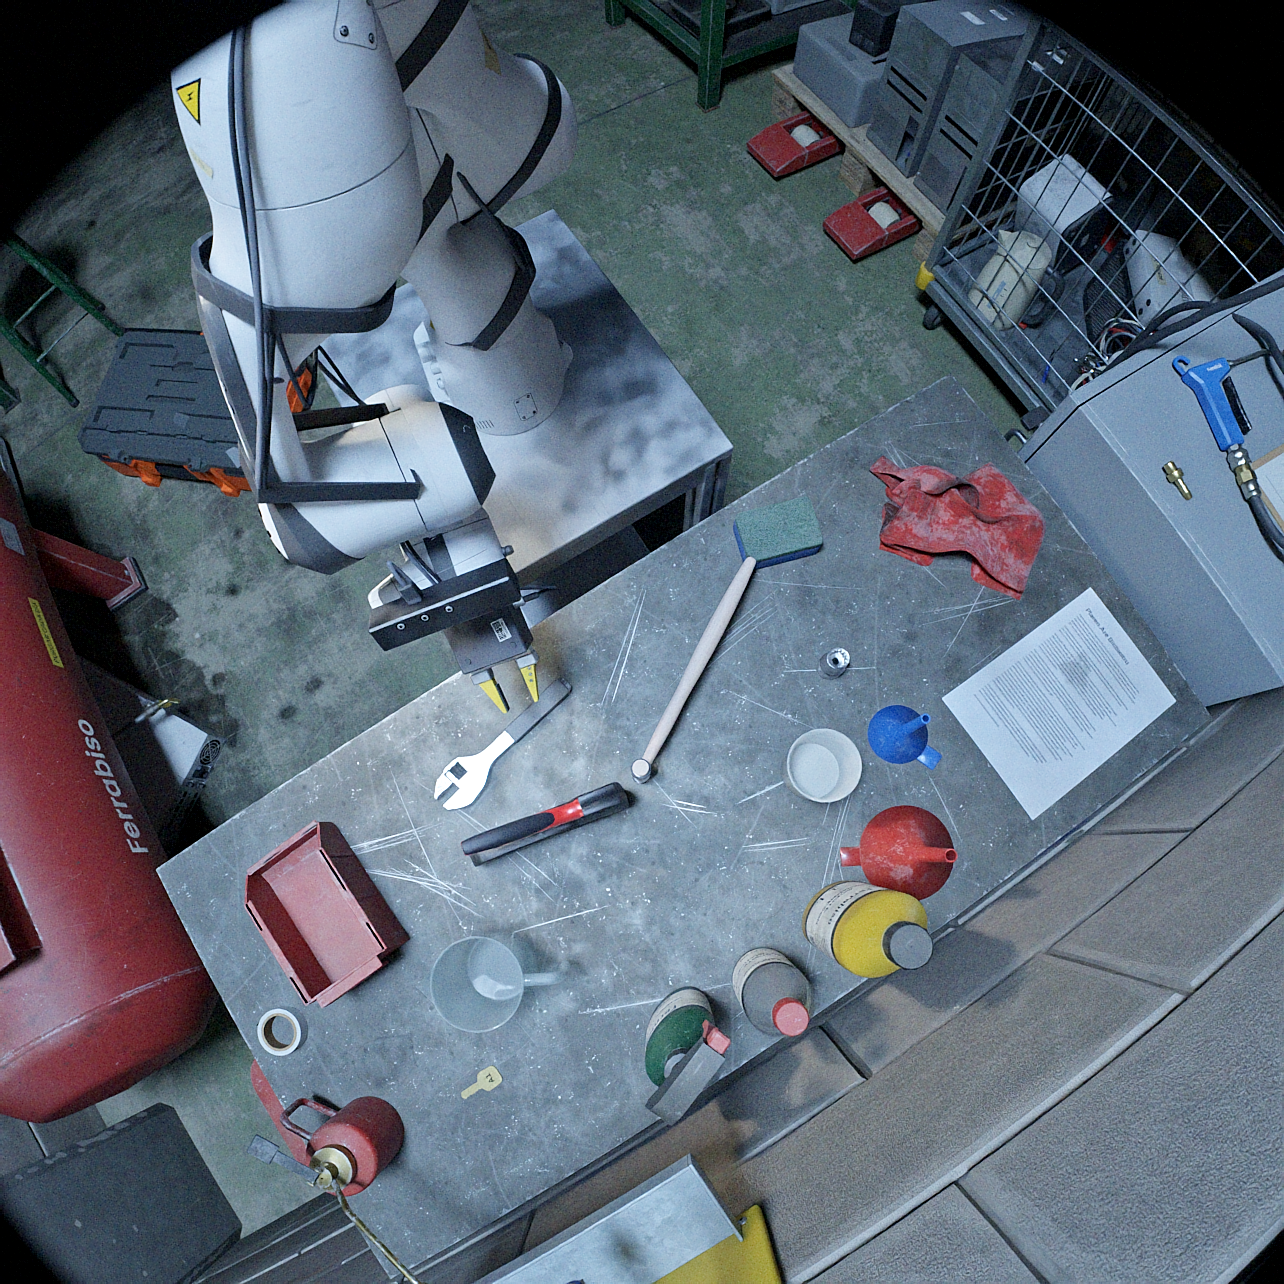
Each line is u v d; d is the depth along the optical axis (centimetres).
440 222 55.5
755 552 82.7
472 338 70.5
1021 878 83.8
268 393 38.4
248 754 170.0
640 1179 68.8
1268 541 76.4
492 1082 76.5
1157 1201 29.6
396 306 89.5
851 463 87.8
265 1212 152.6
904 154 178.9
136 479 182.5
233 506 180.5
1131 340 144.6
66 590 177.7
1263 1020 35.6
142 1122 145.0
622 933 79.2
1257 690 77.9
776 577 85.6
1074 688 83.0
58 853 105.8
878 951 57.9
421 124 49.0
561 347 87.2
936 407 89.0
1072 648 83.7
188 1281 128.7
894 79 158.7
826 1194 48.0
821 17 186.9
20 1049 91.2
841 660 80.4
